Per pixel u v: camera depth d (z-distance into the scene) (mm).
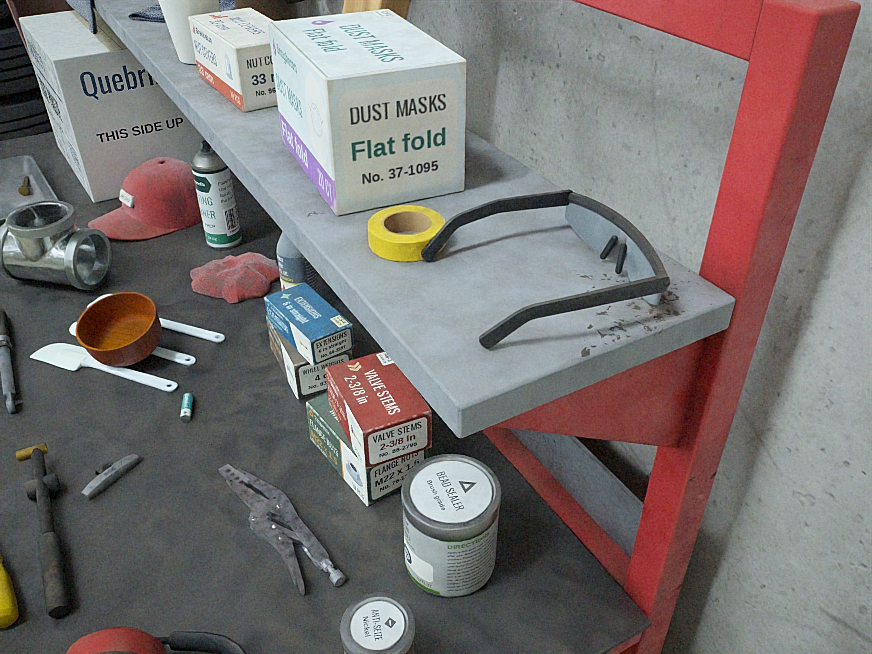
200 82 986
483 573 852
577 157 879
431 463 859
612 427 633
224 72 913
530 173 771
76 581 873
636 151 792
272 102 914
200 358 1202
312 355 1072
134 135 1597
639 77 757
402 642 726
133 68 1531
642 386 624
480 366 523
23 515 949
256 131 856
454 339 547
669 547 773
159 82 1053
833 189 610
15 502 966
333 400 981
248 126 867
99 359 1146
